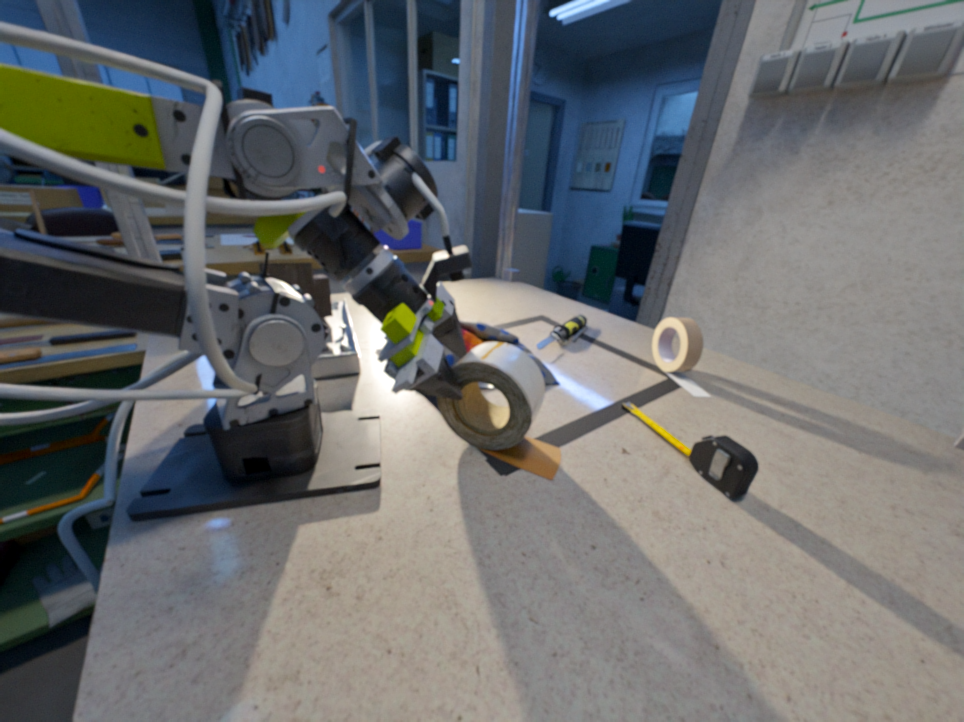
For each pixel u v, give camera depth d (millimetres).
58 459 956
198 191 174
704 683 232
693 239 947
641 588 285
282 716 205
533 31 908
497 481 378
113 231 2025
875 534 347
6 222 1352
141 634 237
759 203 820
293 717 205
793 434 490
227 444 321
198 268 167
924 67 580
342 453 386
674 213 966
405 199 336
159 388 492
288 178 263
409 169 332
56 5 506
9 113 184
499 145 1530
